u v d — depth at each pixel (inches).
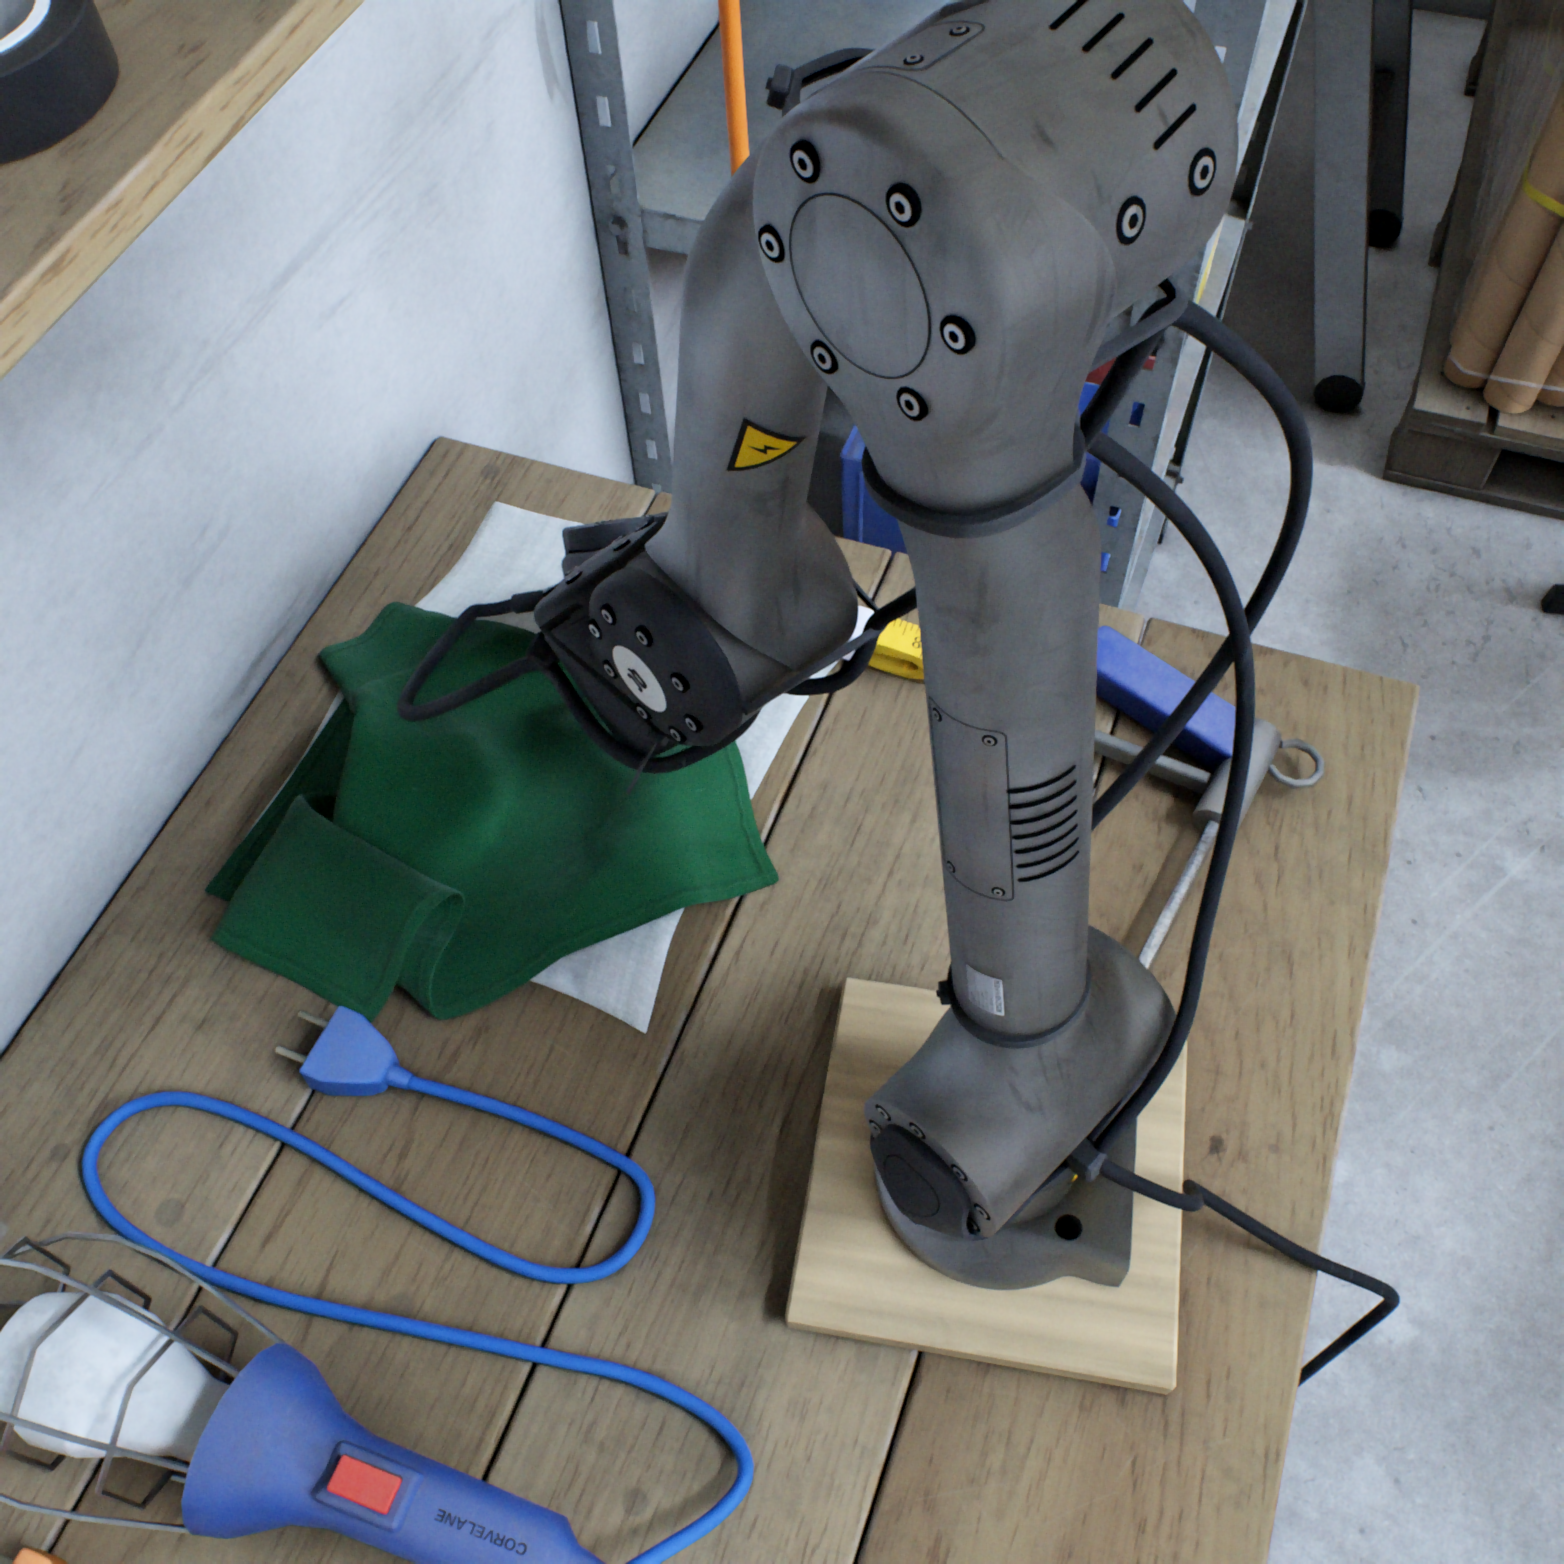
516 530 34.30
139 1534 22.88
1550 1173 59.12
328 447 32.09
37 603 25.20
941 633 14.02
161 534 27.72
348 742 30.96
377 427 33.71
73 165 11.85
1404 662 73.42
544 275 39.33
